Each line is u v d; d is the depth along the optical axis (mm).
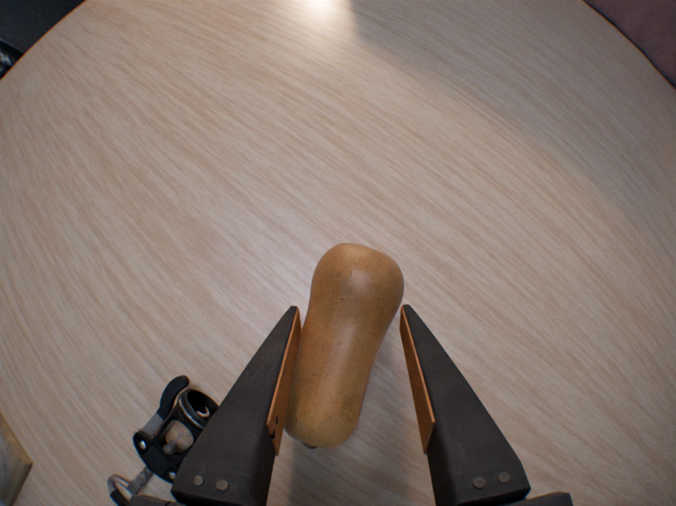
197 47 305
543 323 244
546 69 335
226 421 113
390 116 288
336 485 203
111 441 196
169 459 182
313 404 177
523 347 238
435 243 257
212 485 84
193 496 80
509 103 307
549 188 281
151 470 180
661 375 234
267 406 123
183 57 300
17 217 239
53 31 329
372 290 187
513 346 238
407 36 325
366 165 272
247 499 83
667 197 302
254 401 125
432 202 267
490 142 289
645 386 230
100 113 277
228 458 96
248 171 264
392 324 238
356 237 255
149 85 288
